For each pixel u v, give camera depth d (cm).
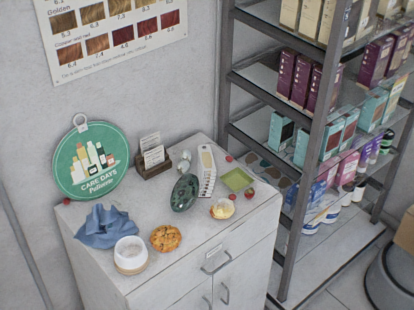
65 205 147.5
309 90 144.5
